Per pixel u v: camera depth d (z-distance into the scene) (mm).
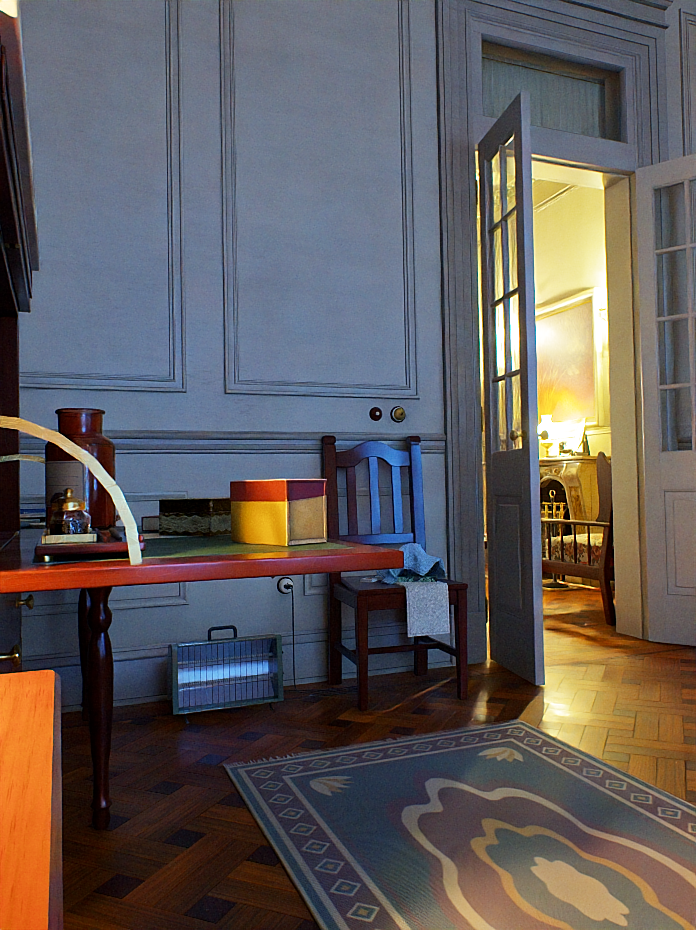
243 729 2566
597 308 6108
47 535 873
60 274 2875
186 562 823
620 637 3969
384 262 3386
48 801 372
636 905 1443
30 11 2865
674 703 2774
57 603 2834
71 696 2823
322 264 3274
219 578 833
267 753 2329
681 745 2331
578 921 1394
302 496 1032
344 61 3344
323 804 1930
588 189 6255
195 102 3090
